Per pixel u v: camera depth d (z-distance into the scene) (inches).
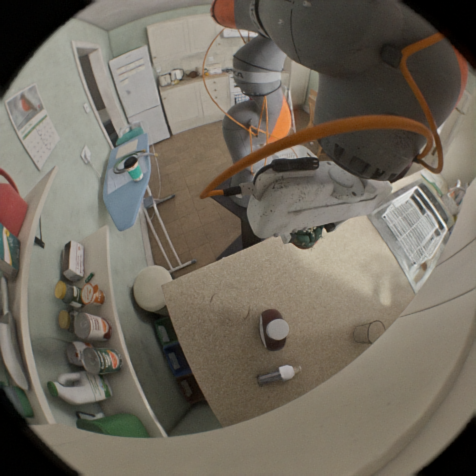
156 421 11.57
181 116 95.22
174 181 82.40
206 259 63.76
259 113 18.91
